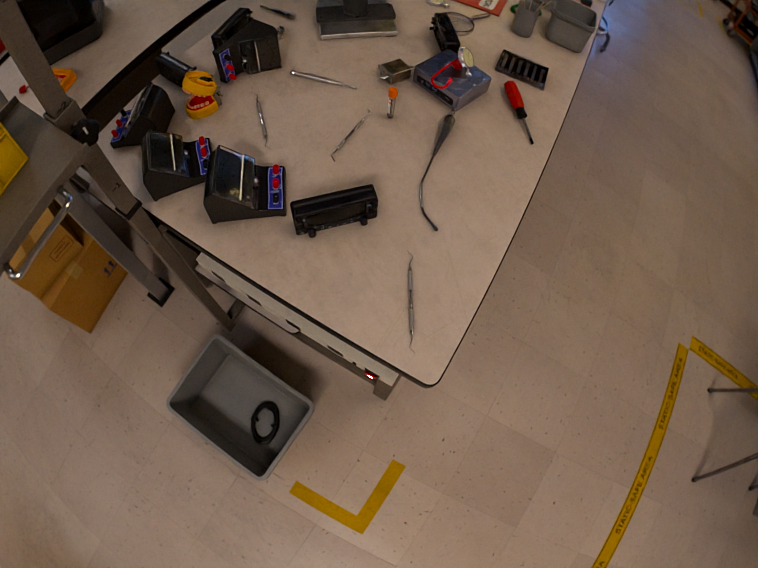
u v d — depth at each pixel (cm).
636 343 152.5
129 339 144.8
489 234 74.6
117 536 115.3
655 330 154.9
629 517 125.1
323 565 119.0
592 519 125.7
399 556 121.3
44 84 37.5
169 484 125.9
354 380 144.2
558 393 144.4
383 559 120.8
